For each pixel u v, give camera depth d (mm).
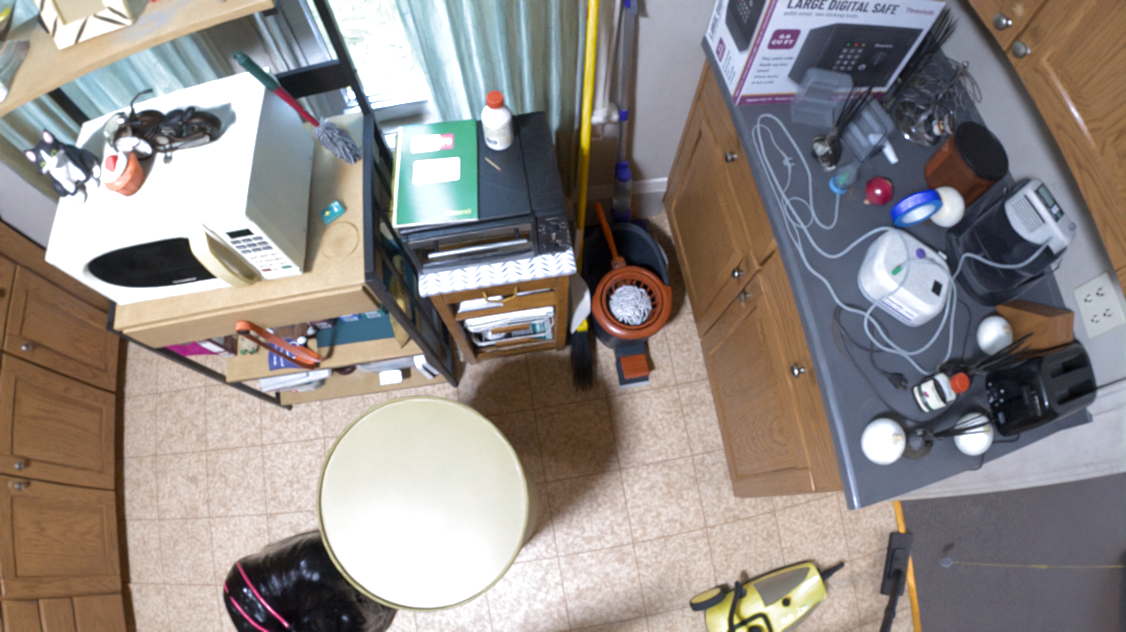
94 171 782
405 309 1315
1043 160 925
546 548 1728
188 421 1846
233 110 832
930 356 996
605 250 1946
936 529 1715
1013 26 657
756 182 1153
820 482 1085
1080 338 890
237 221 776
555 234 1097
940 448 934
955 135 1006
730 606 1535
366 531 976
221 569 1671
